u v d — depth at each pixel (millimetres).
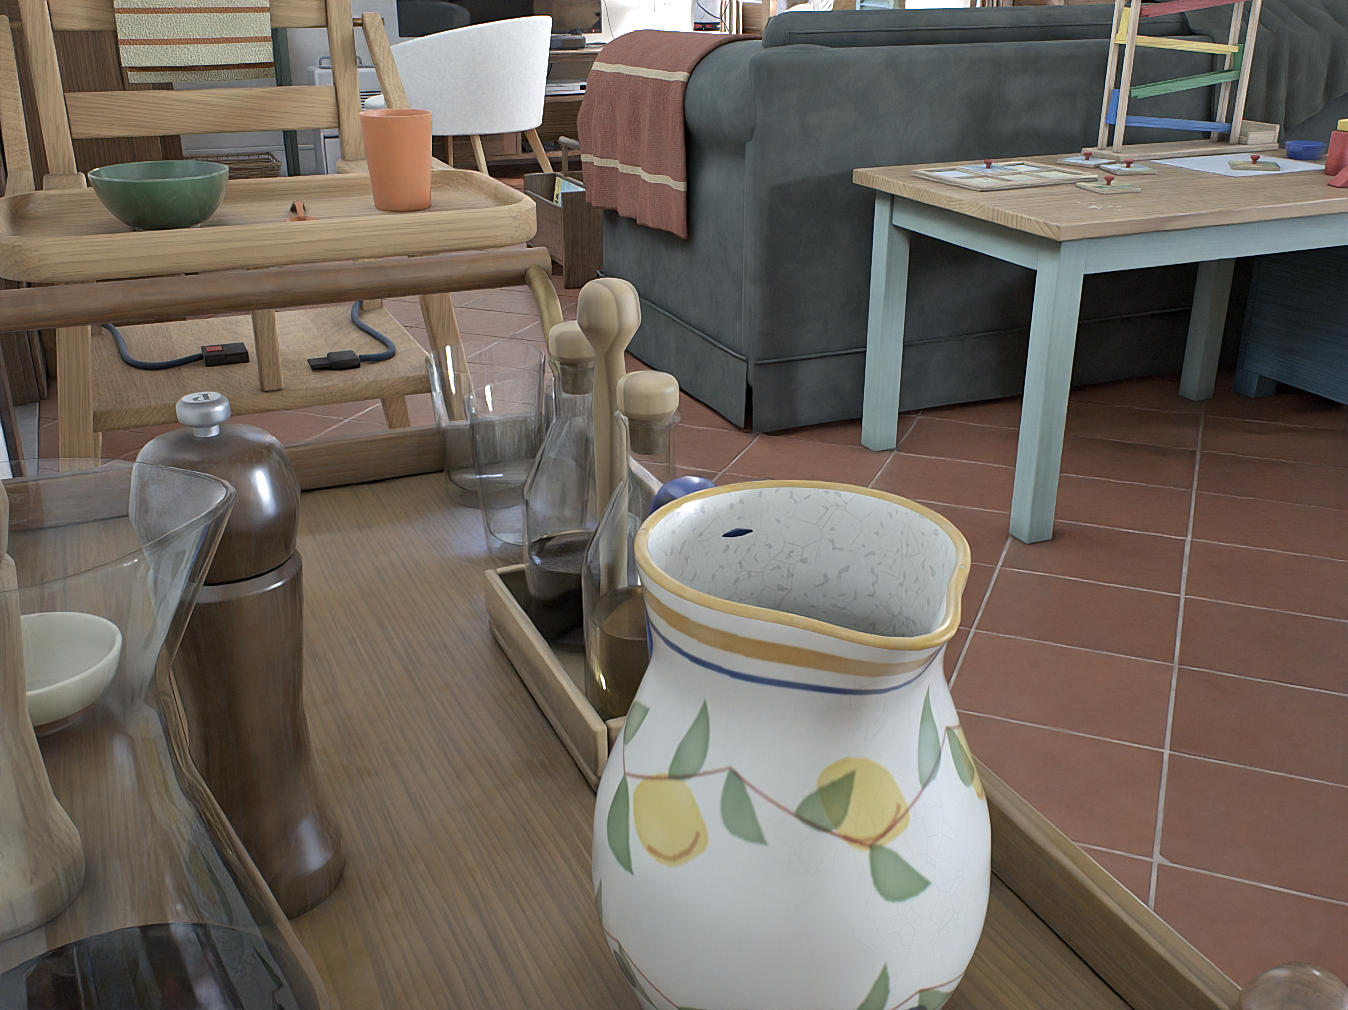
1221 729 1832
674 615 341
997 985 452
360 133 1645
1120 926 440
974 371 3080
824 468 2752
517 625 628
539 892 496
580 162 6742
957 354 3046
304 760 478
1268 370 3129
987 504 2575
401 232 1111
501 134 6146
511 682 638
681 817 352
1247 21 3089
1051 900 473
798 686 332
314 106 1622
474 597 722
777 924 343
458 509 837
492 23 5154
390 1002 445
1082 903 457
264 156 6205
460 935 475
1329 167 2576
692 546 393
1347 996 372
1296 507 2562
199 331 1604
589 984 452
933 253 2927
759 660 331
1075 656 2019
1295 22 3133
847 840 342
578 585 625
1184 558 2350
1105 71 2937
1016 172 2572
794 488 402
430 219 1117
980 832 371
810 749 340
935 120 2811
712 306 3010
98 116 1534
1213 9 3074
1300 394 3216
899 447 2872
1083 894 455
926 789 352
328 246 1092
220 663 442
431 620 698
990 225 2367
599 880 384
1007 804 494
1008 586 2242
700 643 338
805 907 342
